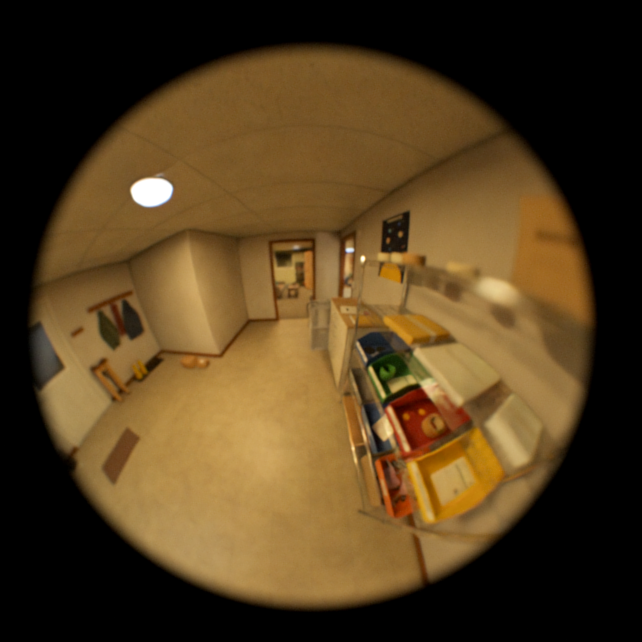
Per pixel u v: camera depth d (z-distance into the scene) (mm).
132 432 619
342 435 1165
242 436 1106
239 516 406
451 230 416
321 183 798
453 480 182
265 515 460
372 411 903
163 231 967
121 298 1159
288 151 416
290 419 1349
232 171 500
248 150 354
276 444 1076
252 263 2982
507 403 124
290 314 4133
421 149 240
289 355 2405
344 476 788
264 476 774
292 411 1444
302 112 165
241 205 1068
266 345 2679
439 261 557
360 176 648
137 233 655
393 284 1088
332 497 626
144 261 1284
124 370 1171
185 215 862
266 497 604
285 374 1993
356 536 298
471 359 326
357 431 1042
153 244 1183
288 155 451
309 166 574
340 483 734
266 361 2249
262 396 1616
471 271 213
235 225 1714
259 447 1027
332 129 257
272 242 2770
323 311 2226
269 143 334
